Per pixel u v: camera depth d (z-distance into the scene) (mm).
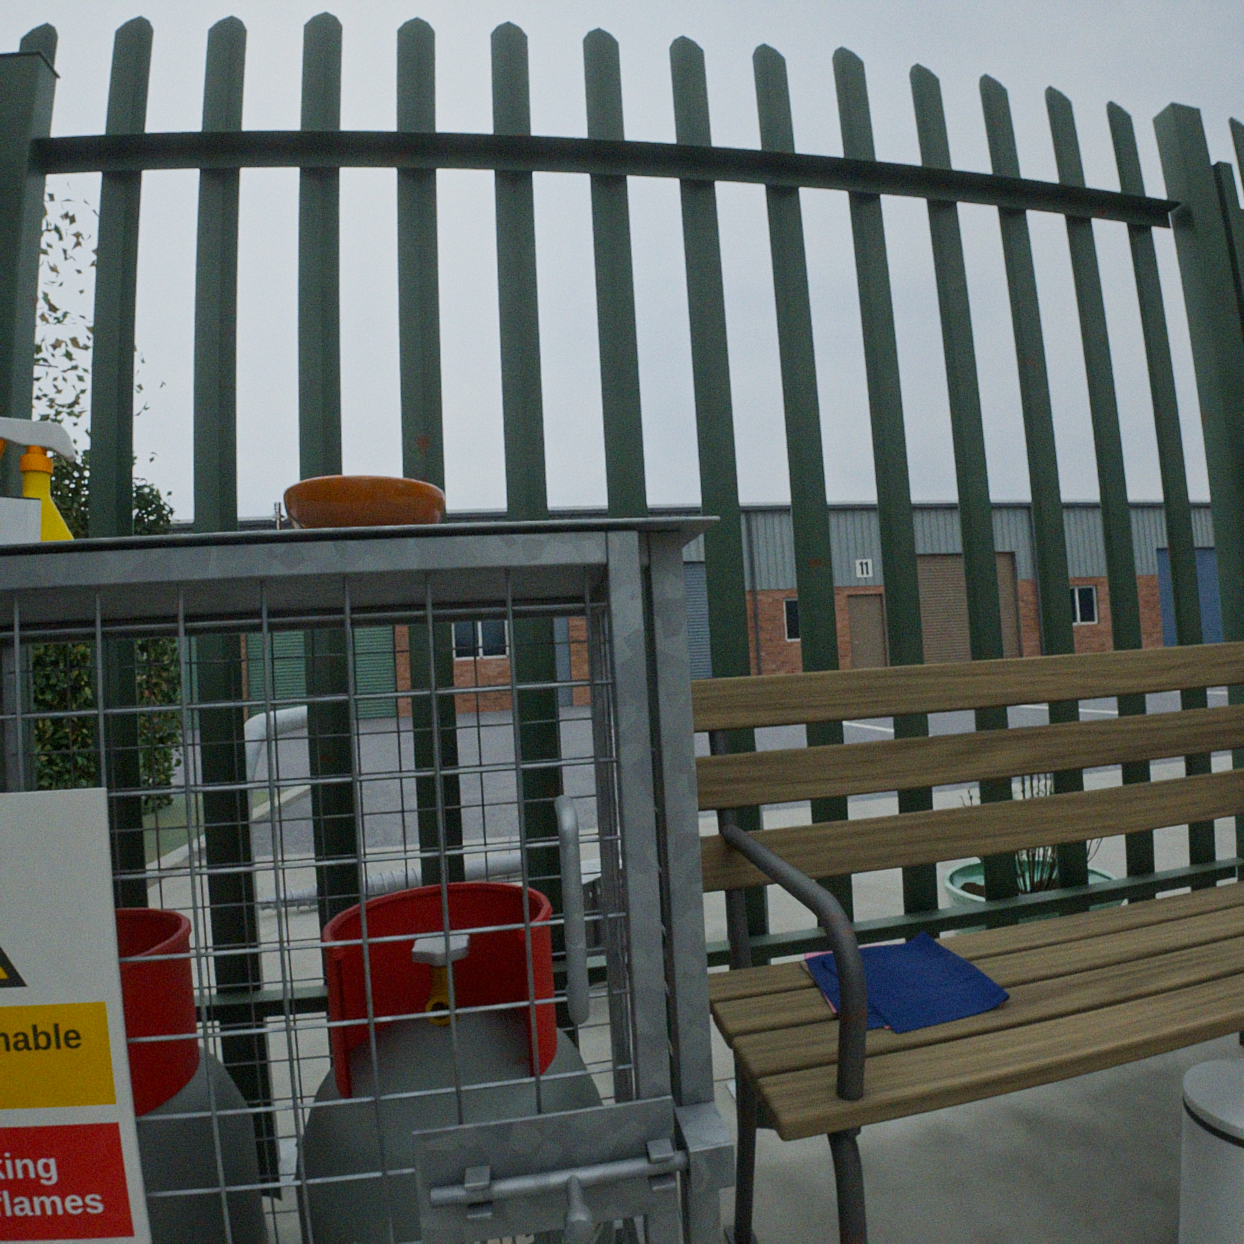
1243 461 1309
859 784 976
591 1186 455
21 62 977
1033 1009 716
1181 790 1053
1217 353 1313
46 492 787
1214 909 927
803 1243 958
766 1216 1016
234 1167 660
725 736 970
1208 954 791
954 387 1282
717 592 1188
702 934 506
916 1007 729
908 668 1025
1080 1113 1177
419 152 1125
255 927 1033
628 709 479
